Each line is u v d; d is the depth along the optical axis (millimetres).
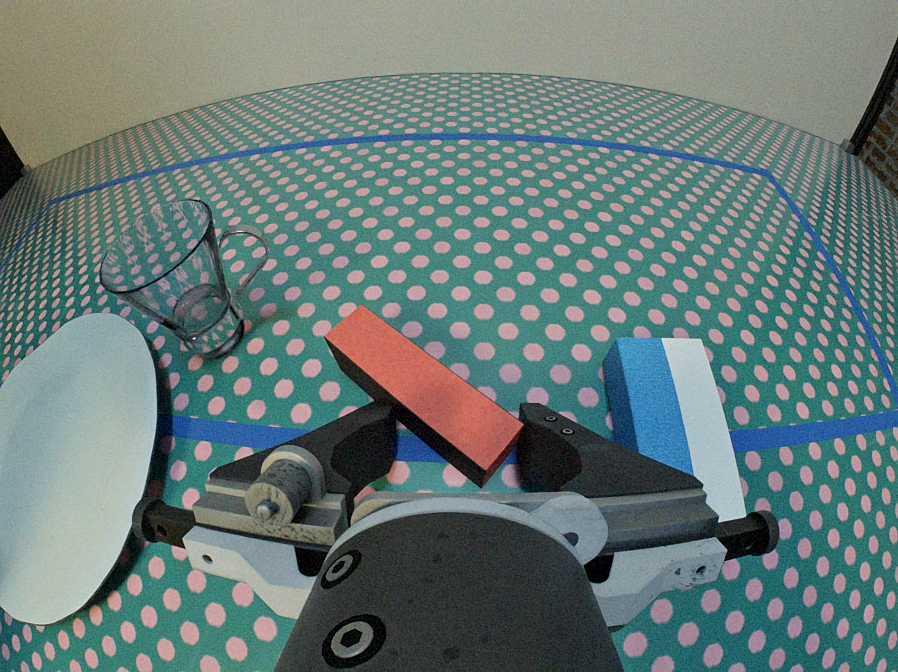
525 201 277
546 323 214
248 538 80
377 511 66
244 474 96
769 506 147
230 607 134
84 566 127
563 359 201
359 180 301
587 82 432
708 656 113
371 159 320
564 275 234
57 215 342
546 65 427
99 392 189
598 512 65
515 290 229
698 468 140
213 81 436
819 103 367
